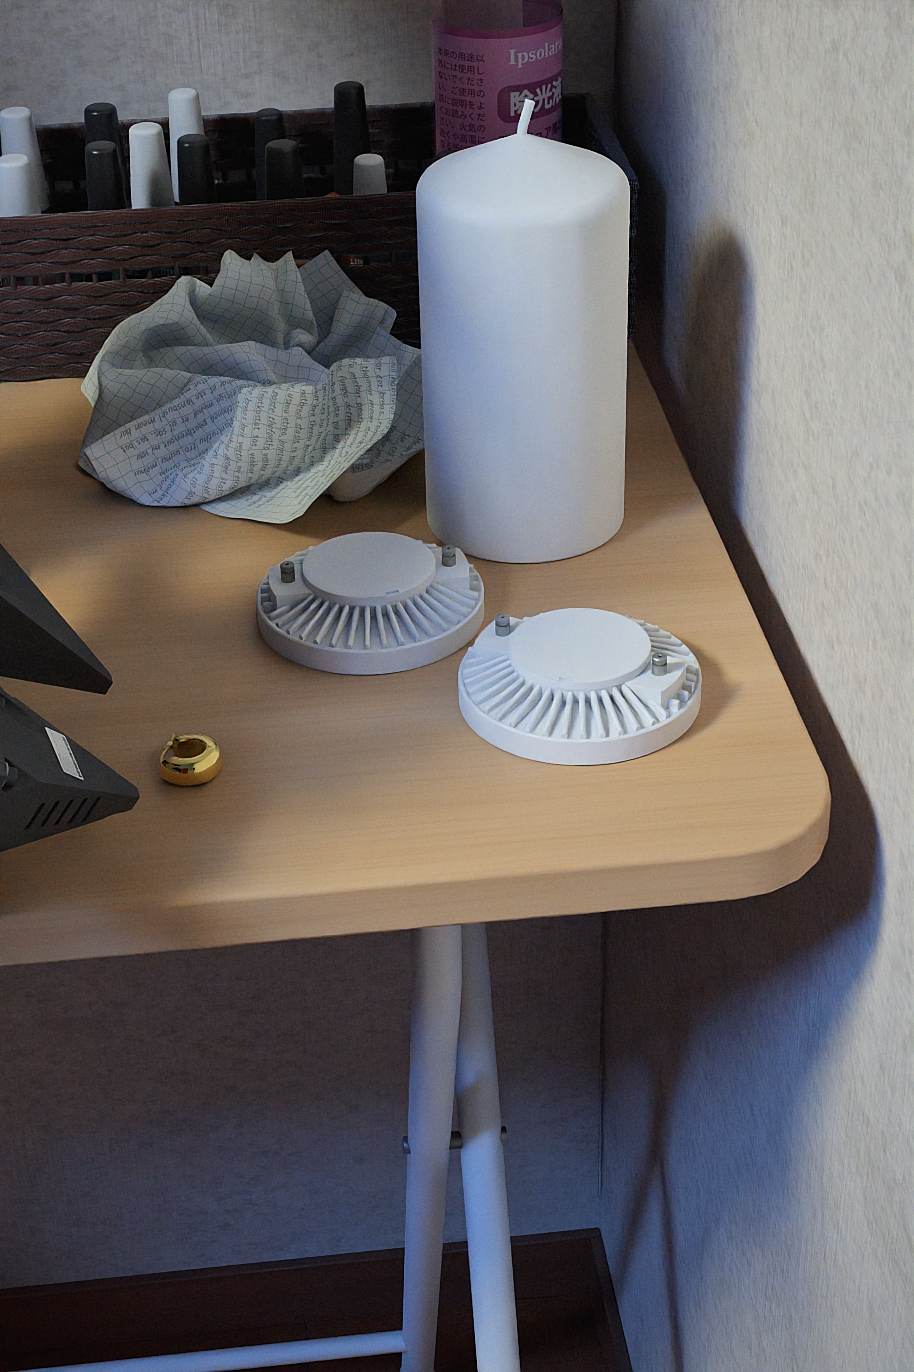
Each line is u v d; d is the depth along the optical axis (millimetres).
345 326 869
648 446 834
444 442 750
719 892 628
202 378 809
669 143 886
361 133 934
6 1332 1355
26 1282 1345
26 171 871
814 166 670
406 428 809
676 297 897
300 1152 1314
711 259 826
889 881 652
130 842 631
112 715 687
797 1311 826
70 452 841
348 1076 1287
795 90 685
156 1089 1275
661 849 622
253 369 831
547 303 709
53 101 965
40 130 948
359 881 613
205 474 791
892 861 647
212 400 809
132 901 608
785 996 803
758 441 773
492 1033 972
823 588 701
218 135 959
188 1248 1346
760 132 734
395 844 627
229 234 871
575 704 664
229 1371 1350
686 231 867
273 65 968
